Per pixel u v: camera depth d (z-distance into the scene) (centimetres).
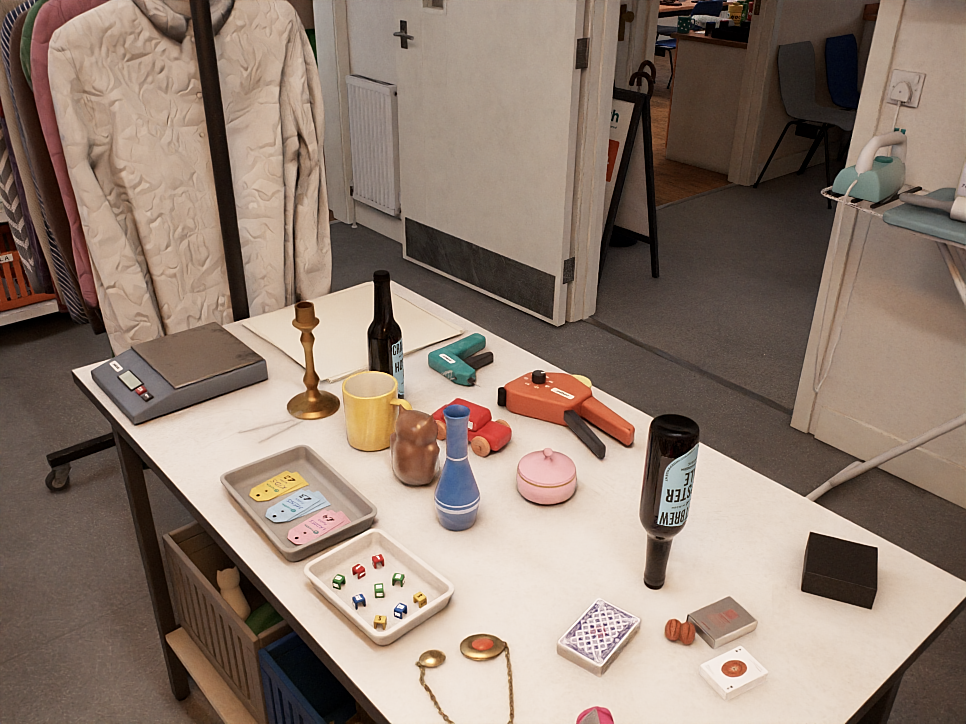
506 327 349.4
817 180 537.0
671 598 103.5
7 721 181.6
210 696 163.4
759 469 265.2
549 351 331.6
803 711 89.4
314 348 157.1
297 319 132.3
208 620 162.5
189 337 152.0
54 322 347.7
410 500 119.5
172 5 149.2
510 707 88.8
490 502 119.3
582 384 139.9
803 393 279.2
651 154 360.1
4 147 181.4
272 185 170.1
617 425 131.0
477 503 112.7
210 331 154.1
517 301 361.1
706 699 90.6
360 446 129.1
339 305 173.5
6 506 244.4
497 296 369.7
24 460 264.0
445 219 378.8
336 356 154.5
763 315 362.8
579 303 352.4
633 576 106.8
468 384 146.7
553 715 88.5
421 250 398.6
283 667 146.3
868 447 267.0
